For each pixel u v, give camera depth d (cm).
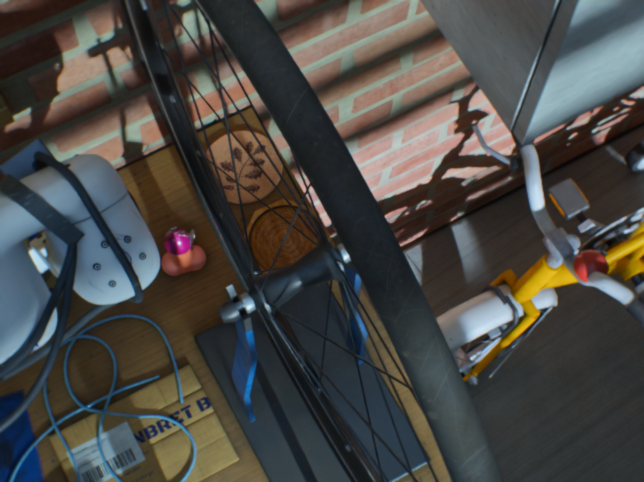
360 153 175.2
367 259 59.7
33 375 128.5
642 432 217.1
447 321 182.7
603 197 235.0
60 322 86.0
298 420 125.1
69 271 86.2
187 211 136.0
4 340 85.8
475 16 105.2
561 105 105.6
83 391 127.8
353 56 145.7
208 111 137.4
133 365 129.0
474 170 211.5
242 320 90.9
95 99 122.1
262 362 127.5
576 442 216.3
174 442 125.3
